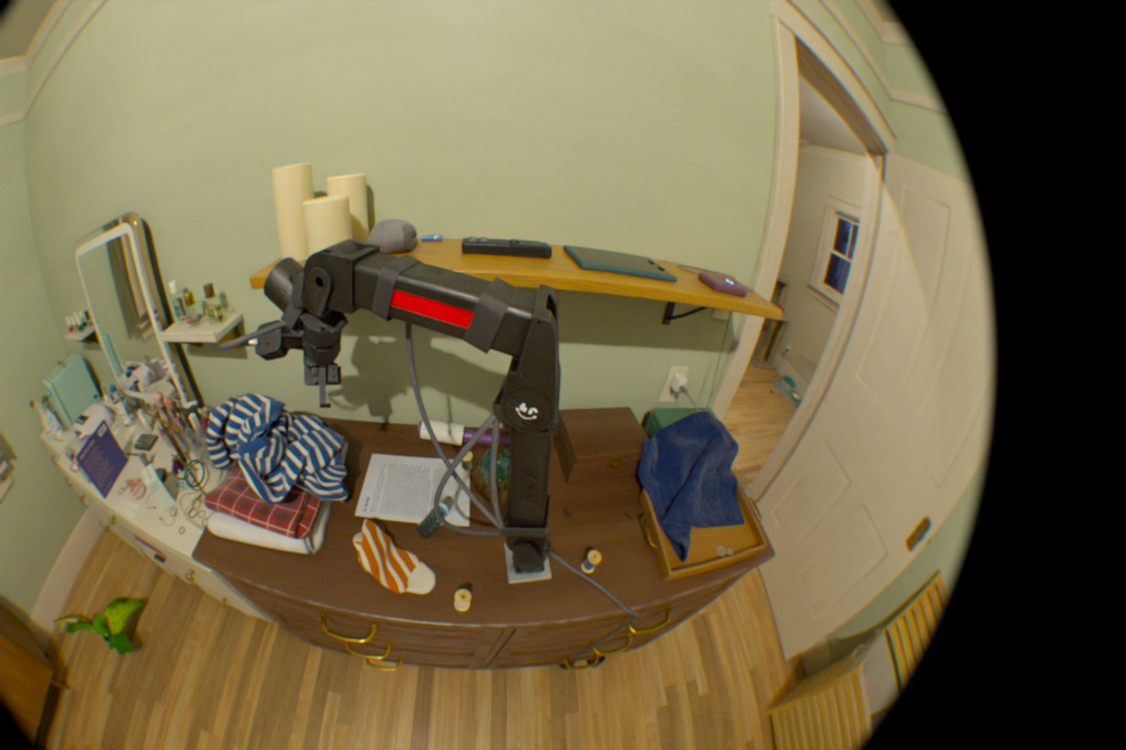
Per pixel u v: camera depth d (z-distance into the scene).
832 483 0.595
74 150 0.411
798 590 0.589
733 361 0.671
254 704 0.632
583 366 0.743
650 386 0.761
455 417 0.844
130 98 0.390
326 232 0.429
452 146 0.527
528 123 0.493
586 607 0.423
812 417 0.822
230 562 0.459
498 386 0.786
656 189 0.521
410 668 0.889
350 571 0.491
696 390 0.759
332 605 0.432
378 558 0.486
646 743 0.481
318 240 0.434
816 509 0.657
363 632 0.566
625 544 0.515
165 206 0.572
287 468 0.527
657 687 0.674
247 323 0.739
